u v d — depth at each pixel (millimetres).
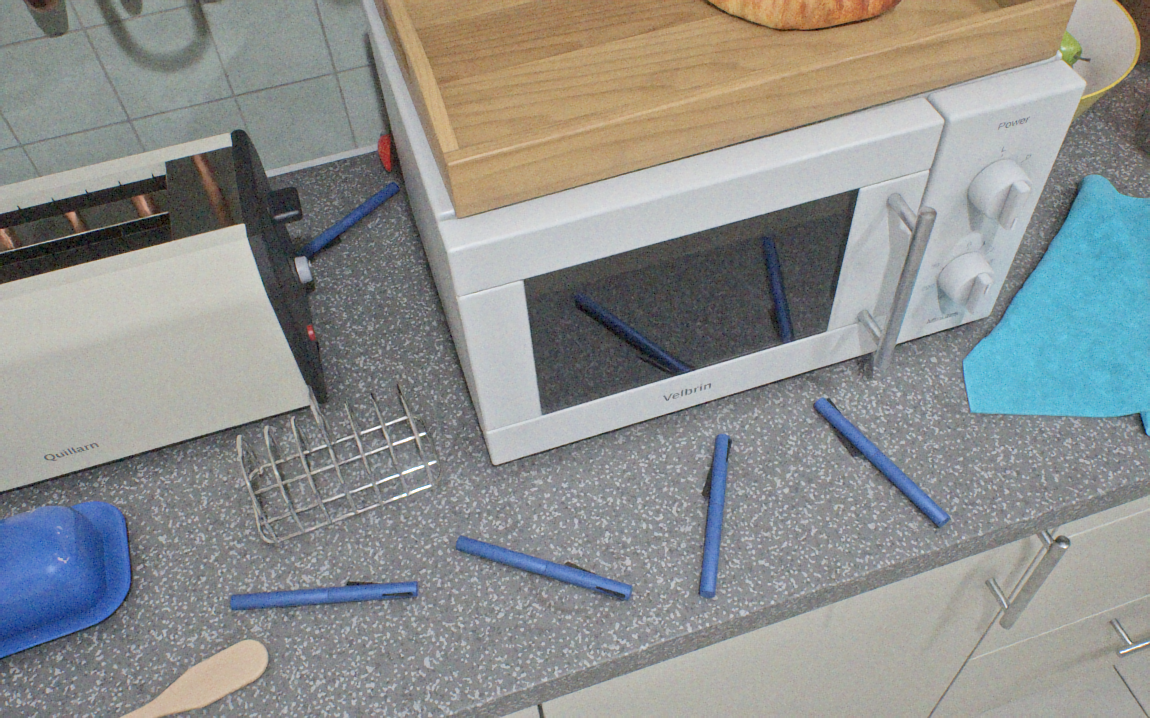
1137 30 972
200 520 792
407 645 719
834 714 1160
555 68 692
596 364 748
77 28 872
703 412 833
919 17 708
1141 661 1595
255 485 810
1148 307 858
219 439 840
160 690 708
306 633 729
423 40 720
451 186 596
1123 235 893
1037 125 689
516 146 589
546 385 748
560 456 813
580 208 620
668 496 785
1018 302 874
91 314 706
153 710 693
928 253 762
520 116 661
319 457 824
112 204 745
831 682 1059
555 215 617
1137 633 1340
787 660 958
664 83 676
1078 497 767
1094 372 836
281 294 738
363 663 713
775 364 811
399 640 722
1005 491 773
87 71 903
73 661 724
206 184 754
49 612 725
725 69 682
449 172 587
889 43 632
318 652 719
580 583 733
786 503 776
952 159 687
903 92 663
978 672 1226
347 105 1015
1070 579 1053
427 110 601
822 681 1046
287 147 1029
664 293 710
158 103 948
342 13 939
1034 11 648
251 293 728
